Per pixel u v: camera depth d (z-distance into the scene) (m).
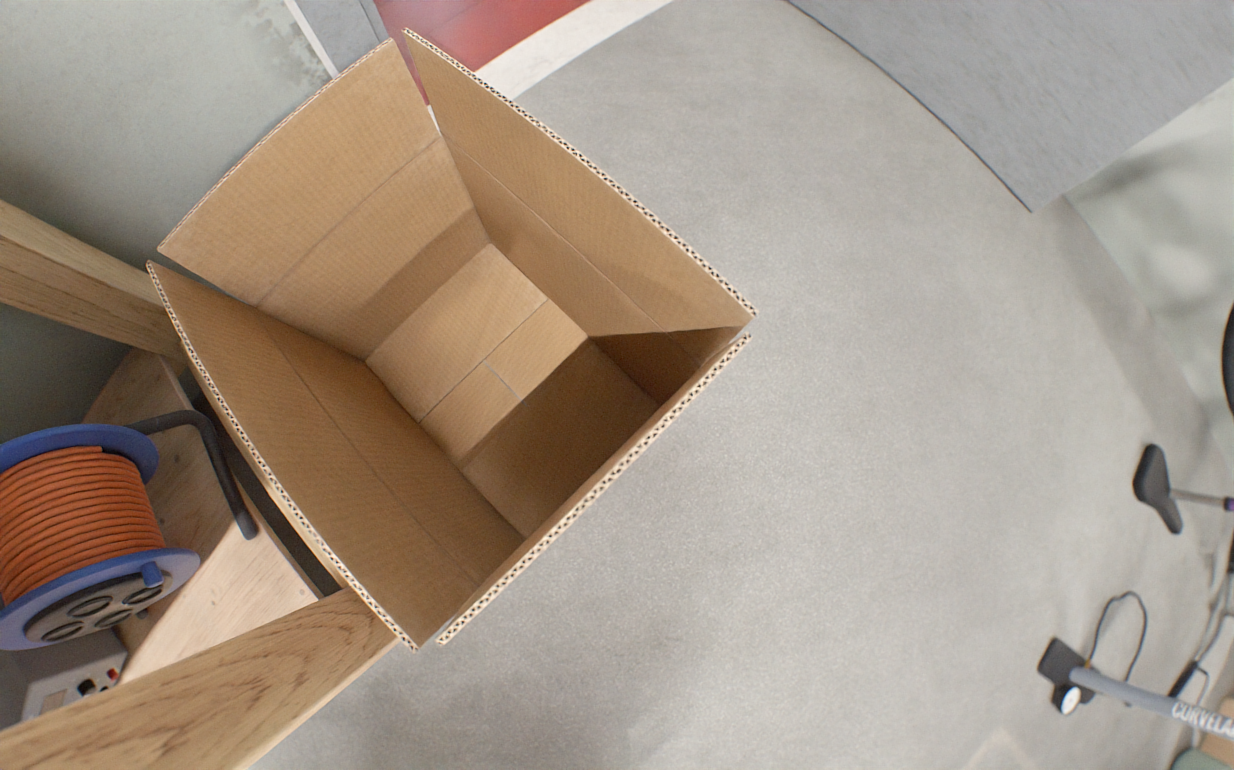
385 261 0.580
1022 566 0.705
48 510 0.239
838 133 0.834
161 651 0.415
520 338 0.738
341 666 0.303
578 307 0.642
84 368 0.459
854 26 0.827
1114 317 0.801
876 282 0.782
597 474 0.383
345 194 0.439
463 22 0.858
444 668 0.658
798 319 0.765
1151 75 0.410
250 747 0.181
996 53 0.631
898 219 0.806
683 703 0.660
